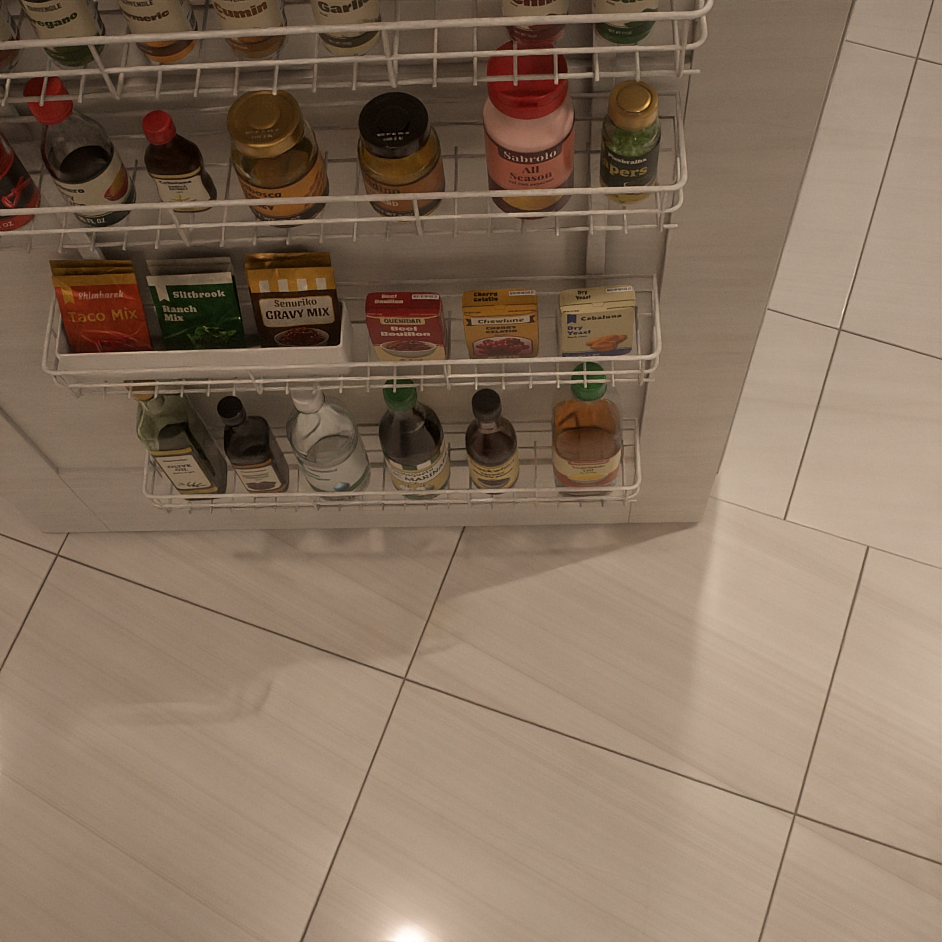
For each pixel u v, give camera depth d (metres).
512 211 1.036
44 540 2.028
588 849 1.796
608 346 1.288
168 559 2.002
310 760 1.867
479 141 1.095
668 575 1.945
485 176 1.141
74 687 1.931
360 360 1.490
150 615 1.969
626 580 1.946
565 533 1.981
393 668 1.914
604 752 1.847
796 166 1.124
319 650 1.931
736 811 1.804
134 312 1.275
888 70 2.287
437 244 1.261
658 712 1.865
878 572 1.927
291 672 1.920
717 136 1.086
